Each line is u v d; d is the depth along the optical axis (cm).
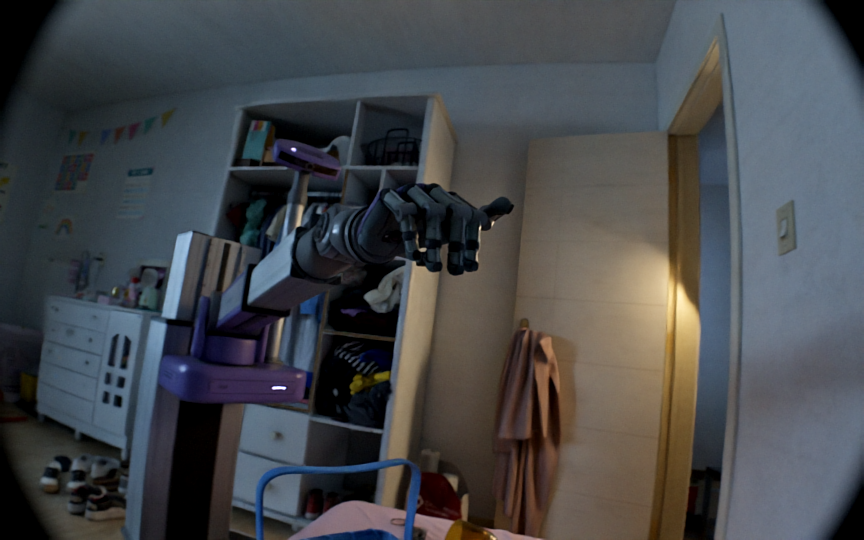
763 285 99.2
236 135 226.6
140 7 218.2
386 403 180.5
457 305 229.5
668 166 192.0
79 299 257.2
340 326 203.5
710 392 340.7
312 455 189.5
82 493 160.6
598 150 207.0
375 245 40.5
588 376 188.8
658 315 181.9
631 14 195.7
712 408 337.9
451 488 179.3
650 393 177.1
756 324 101.2
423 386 218.0
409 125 230.7
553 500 183.8
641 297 186.2
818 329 74.3
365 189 224.6
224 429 117.7
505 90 246.7
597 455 180.5
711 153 316.8
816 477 67.2
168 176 300.9
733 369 109.8
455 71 257.4
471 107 249.9
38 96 323.0
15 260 323.8
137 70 286.4
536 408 189.6
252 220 217.0
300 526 174.4
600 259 196.7
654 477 169.5
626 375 182.5
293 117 235.1
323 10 219.4
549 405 192.2
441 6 209.3
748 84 109.9
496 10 207.5
